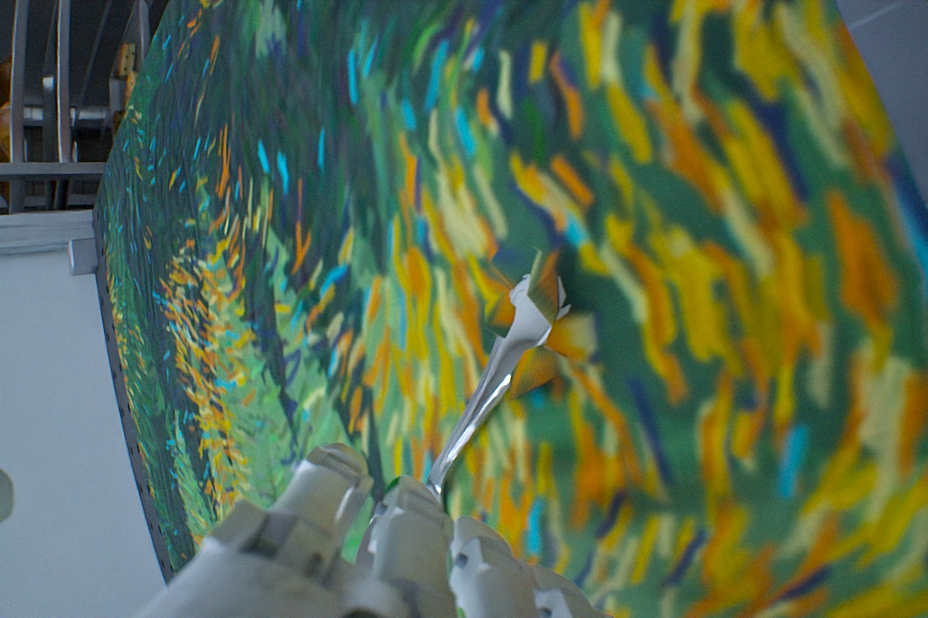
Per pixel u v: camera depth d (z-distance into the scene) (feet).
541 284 0.456
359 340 0.712
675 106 0.383
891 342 0.291
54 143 3.398
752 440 0.368
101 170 2.645
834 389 0.322
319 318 0.778
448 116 0.554
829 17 0.289
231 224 0.974
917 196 0.269
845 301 0.312
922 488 0.277
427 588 0.235
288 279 0.832
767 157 0.339
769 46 0.324
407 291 0.632
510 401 0.537
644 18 0.388
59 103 2.635
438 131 0.567
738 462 0.377
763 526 0.364
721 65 0.352
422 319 0.618
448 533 0.335
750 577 0.372
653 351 0.423
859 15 0.276
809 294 0.330
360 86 0.654
